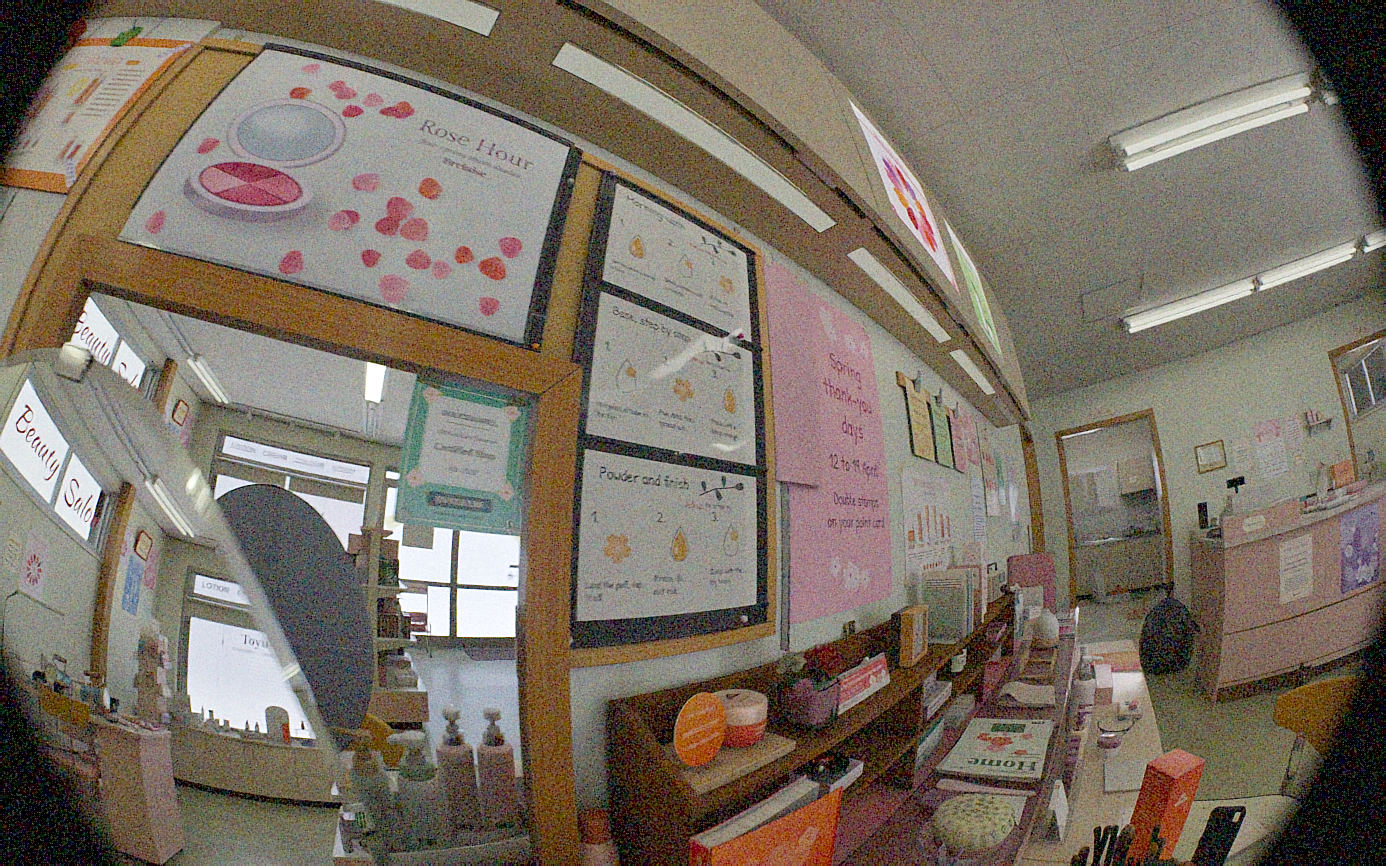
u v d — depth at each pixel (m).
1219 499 1.737
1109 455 4.418
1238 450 1.624
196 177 0.182
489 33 0.344
